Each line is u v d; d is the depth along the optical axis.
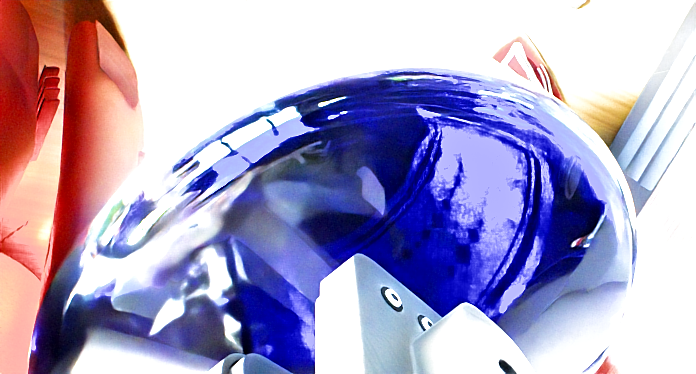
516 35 0.293
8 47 0.161
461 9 0.279
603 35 0.324
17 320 0.222
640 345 0.295
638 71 0.351
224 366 0.072
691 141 0.291
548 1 0.297
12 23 0.176
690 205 0.285
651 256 0.298
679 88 0.318
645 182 0.329
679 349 0.276
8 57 0.156
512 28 0.297
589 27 0.317
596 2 0.310
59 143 0.234
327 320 0.063
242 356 0.076
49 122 0.184
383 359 0.058
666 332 0.283
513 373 0.068
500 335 0.072
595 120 0.357
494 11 0.287
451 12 0.277
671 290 0.285
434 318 0.078
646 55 0.346
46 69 0.196
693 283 0.276
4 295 0.225
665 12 0.335
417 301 0.077
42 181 0.239
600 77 0.340
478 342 0.063
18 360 0.210
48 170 0.238
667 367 0.280
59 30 0.215
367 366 0.055
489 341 0.066
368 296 0.065
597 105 0.351
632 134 0.339
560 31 0.310
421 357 0.063
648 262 0.299
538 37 0.306
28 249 0.252
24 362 0.212
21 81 0.158
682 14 0.341
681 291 0.280
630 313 0.303
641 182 0.330
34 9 0.210
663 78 0.331
